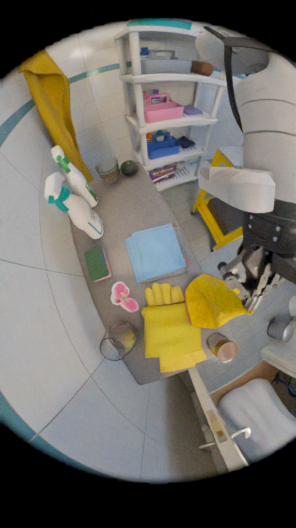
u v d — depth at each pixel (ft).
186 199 4.638
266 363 3.198
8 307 0.373
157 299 1.309
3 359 0.191
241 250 0.432
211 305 0.988
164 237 1.448
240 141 4.399
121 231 1.510
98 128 2.341
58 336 0.628
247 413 1.607
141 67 0.908
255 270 0.418
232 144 4.520
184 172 4.543
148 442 0.387
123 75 1.100
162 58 0.813
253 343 3.472
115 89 1.517
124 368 1.119
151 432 0.542
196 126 3.282
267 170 0.227
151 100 1.878
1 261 0.422
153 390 1.299
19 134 0.573
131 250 1.442
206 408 0.845
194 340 1.148
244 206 0.200
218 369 3.307
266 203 0.181
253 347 3.433
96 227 1.324
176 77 1.104
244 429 0.357
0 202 0.460
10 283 0.446
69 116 1.268
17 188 0.646
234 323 3.685
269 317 3.663
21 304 0.471
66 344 0.652
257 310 3.750
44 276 0.772
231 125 3.423
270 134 0.172
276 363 2.412
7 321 0.329
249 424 1.149
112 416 0.471
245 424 1.227
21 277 0.547
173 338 1.159
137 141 3.237
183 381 3.237
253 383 2.747
